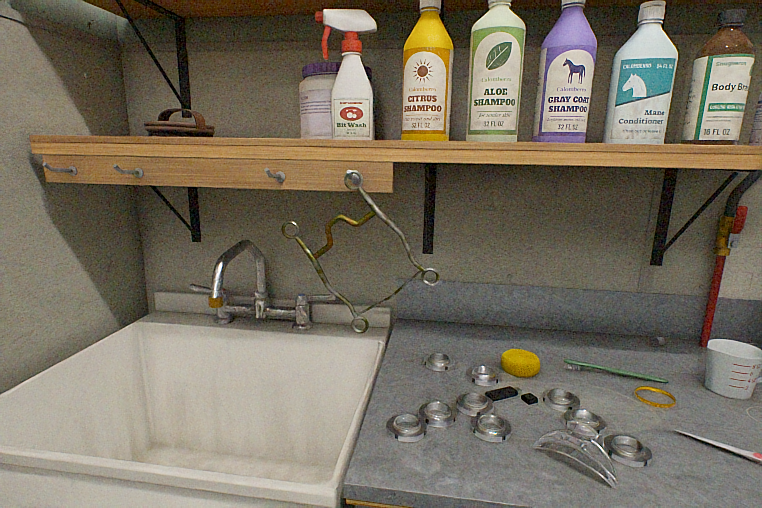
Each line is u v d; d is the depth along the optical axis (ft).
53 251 2.980
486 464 1.944
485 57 2.255
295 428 3.564
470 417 2.286
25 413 2.659
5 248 2.653
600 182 3.181
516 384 2.621
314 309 3.655
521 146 2.269
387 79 3.241
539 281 3.405
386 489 1.796
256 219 3.638
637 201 3.173
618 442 2.091
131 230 3.710
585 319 3.405
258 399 3.572
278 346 3.471
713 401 2.477
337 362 3.419
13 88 2.650
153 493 2.017
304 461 3.585
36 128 2.810
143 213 3.779
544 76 2.338
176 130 2.682
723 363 2.494
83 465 2.014
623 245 3.254
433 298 3.549
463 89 3.179
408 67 2.409
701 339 3.190
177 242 3.792
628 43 2.272
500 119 2.301
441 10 3.021
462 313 3.541
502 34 2.205
